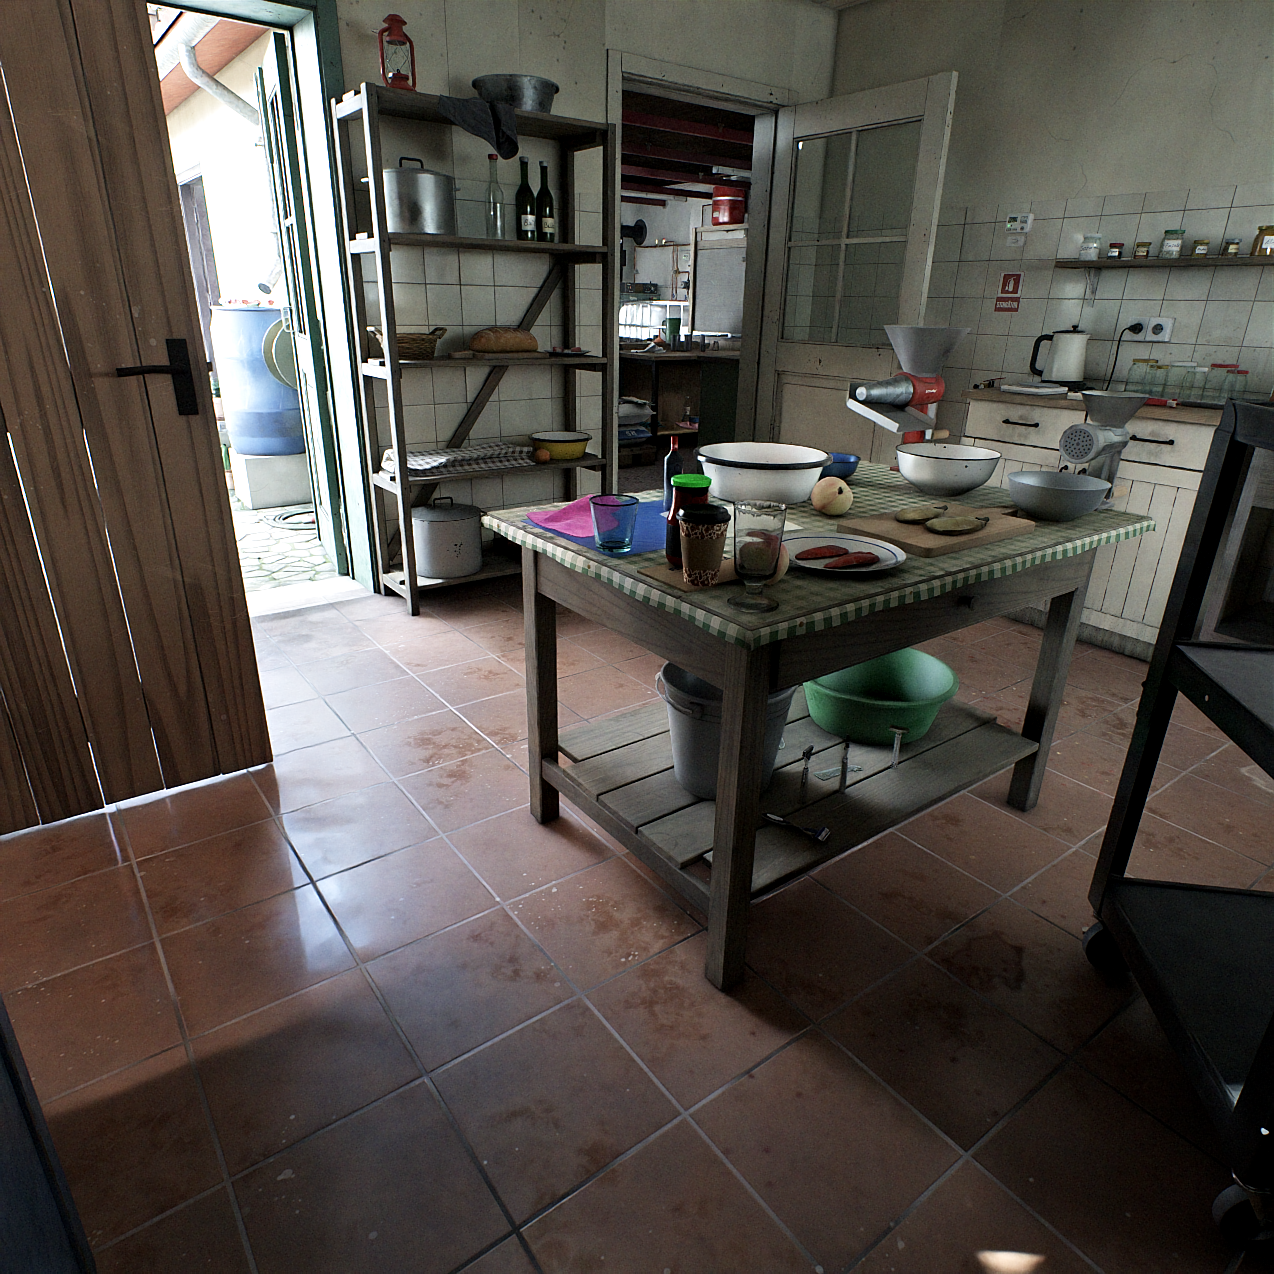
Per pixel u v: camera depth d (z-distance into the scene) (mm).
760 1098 1333
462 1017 1471
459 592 3595
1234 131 2912
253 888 1778
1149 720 1390
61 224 1634
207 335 7604
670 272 10984
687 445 7442
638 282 11547
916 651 2197
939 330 2048
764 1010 1500
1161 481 2821
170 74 5015
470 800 2108
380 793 2129
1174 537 2831
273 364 4434
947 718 2145
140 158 1674
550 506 1805
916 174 3502
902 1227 1151
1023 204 3533
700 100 3885
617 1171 1217
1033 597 1736
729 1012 1494
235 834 1955
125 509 1851
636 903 1760
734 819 1394
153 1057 1381
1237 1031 1234
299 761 2266
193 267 7365
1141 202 3183
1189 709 2679
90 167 1633
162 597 1952
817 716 2067
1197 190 3034
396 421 3026
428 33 3006
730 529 1645
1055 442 3077
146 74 1639
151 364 1795
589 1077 1363
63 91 1575
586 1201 1175
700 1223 1150
